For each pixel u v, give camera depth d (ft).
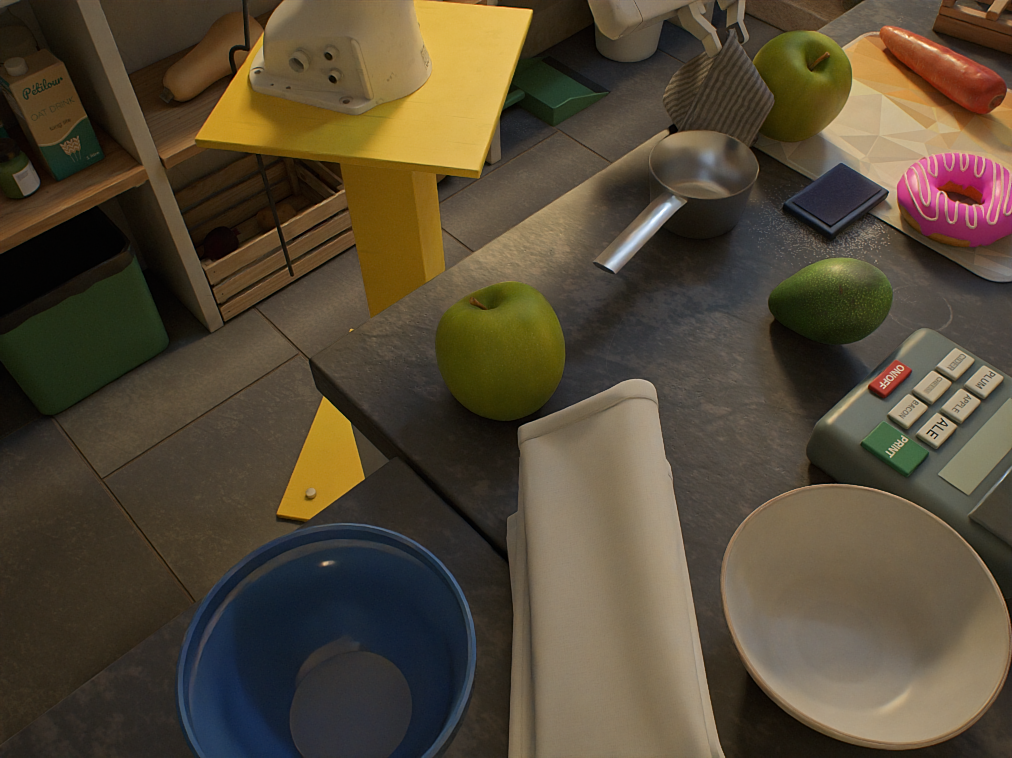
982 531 1.898
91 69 4.998
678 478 2.160
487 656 1.905
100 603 5.191
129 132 5.125
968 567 1.816
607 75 8.225
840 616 1.917
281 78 3.736
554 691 1.675
